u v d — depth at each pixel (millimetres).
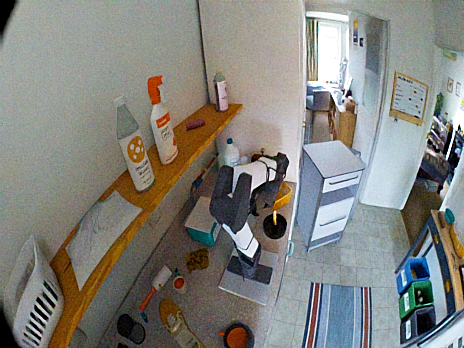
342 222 1499
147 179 447
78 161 363
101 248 303
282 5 652
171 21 646
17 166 126
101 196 454
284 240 808
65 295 182
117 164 527
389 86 1278
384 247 1491
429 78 953
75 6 198
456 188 624
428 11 575
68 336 121
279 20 698
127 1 391
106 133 464
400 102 1285
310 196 1468
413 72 1057
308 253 1679
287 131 978
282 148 1042
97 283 241
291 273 1546
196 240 832
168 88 736
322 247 1700
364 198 2009
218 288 657
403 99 1251
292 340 1075
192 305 599
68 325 135
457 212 581
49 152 250
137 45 511
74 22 223
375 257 1443
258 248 623
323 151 1411
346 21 3568
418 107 1175
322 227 1469
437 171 1581
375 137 1662
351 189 1393
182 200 950
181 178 925
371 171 1808
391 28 980
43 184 231
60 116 275
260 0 672
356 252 1558
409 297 828
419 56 928
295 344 1045
